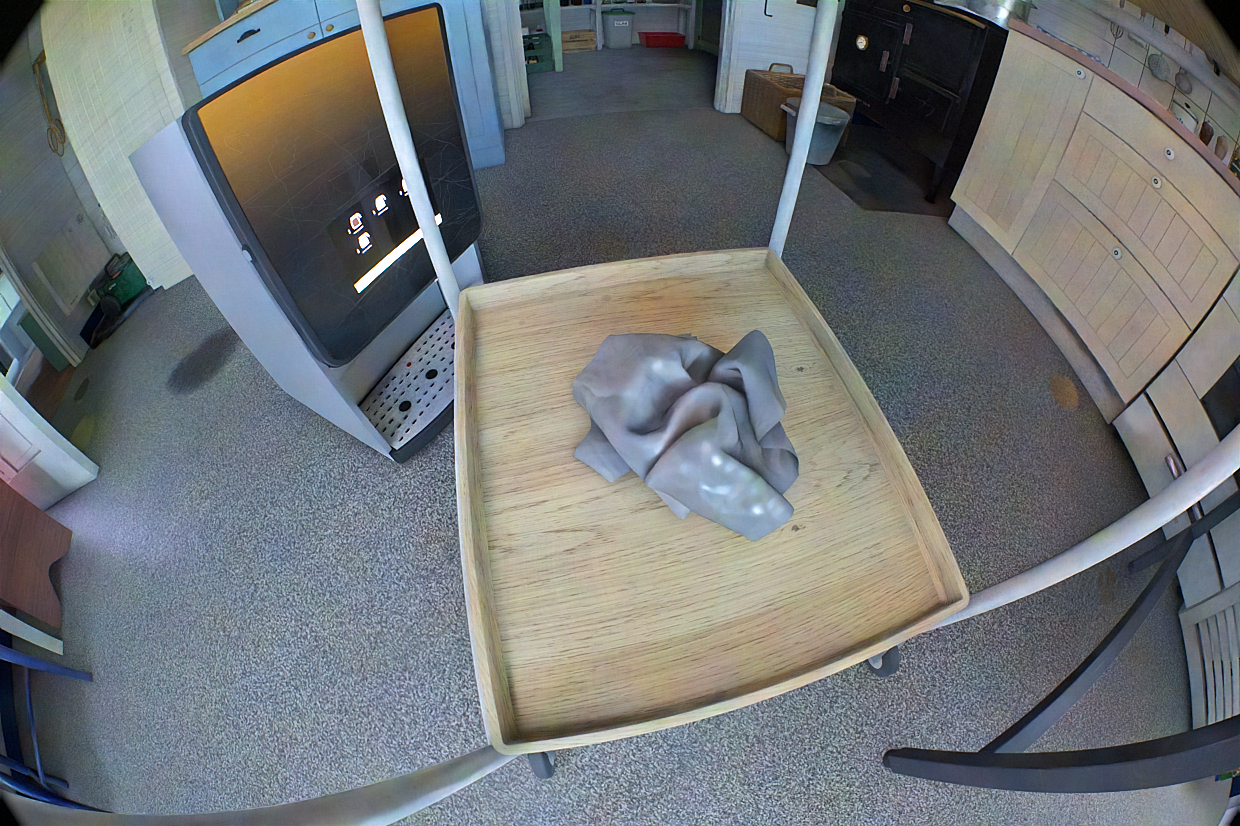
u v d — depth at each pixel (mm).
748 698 301
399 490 694
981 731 442
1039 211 787
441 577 617
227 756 404
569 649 352
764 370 399
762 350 411
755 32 1340
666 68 2242
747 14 1262
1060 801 312
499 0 1073
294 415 782
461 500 396
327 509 671
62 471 566
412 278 549
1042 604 540
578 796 450
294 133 290
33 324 702
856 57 1247
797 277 984
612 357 451
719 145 1433
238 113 222
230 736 427
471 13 861
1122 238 540
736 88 1583
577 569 392
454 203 556
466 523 384
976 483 683
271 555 618
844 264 1024
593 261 1009
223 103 202
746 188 1232
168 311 1066
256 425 770
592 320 561
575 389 456
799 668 336
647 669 343
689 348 430
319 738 461
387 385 786
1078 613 514
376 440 649
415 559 631
